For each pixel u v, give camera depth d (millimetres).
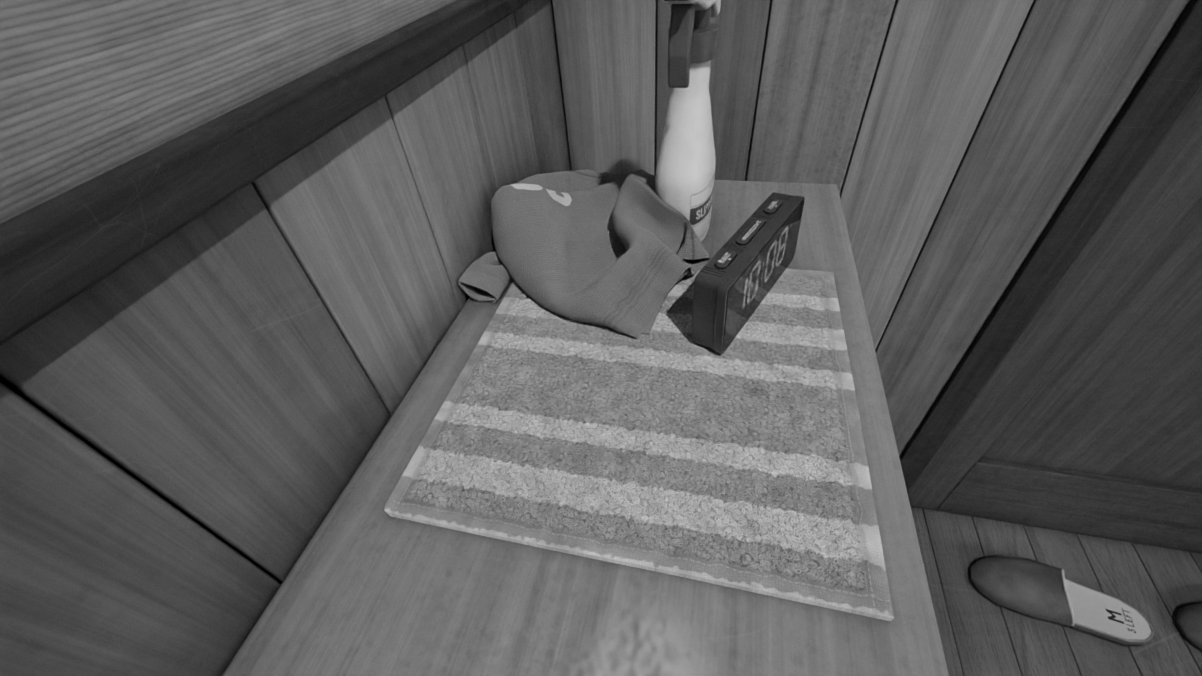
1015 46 446
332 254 256
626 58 526
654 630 215
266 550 236
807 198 470
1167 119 455
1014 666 822
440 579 238
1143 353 677
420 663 213
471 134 381
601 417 296
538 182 450
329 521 264
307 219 238
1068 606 832
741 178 587
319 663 216
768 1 464
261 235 215
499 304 388
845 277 380
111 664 176
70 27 152
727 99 531
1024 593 860
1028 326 676
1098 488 861
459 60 353
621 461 273
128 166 164
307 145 224
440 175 346
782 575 224
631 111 563
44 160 150
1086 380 728
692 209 394
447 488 269
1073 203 522
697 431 283
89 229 149
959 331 664
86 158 159
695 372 316
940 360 704
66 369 154
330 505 275
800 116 526
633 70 533
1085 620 847
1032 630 857
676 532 242
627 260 354
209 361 199
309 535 262
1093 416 770
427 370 341
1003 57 453
